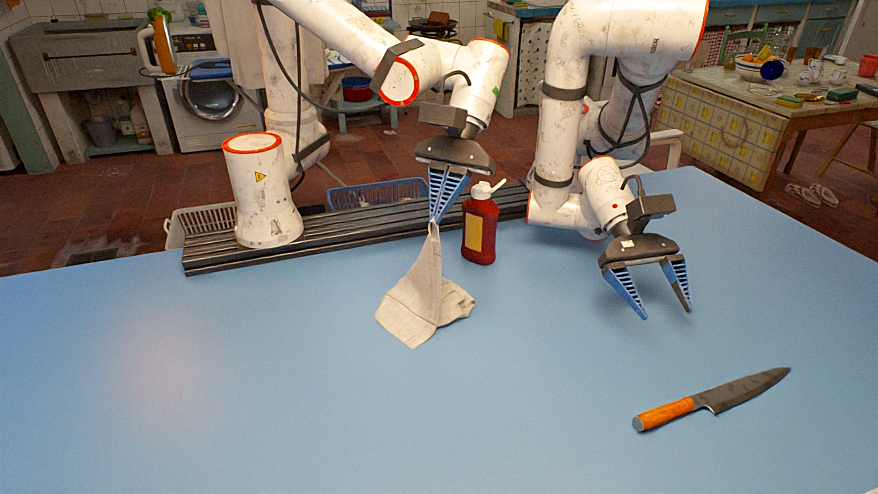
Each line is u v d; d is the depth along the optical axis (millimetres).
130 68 3449
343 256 1175
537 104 4574
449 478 708
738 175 2599
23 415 797
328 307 1020
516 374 870
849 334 955
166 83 3566
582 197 1063
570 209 1093
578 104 959
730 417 795
